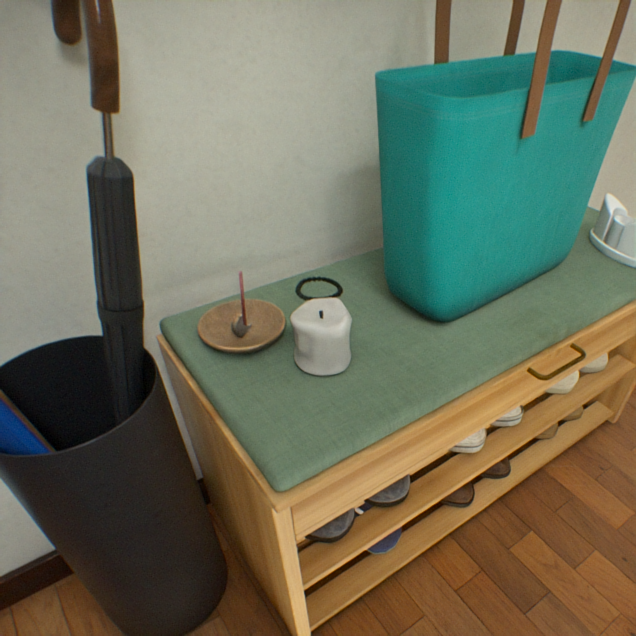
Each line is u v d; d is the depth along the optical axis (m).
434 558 0.961
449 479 0.870
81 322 0.672
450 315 0.706
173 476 0.645
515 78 0.723
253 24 0.599
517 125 0.572
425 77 0.617
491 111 0.529
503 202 0.644
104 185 0.484
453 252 0.633
